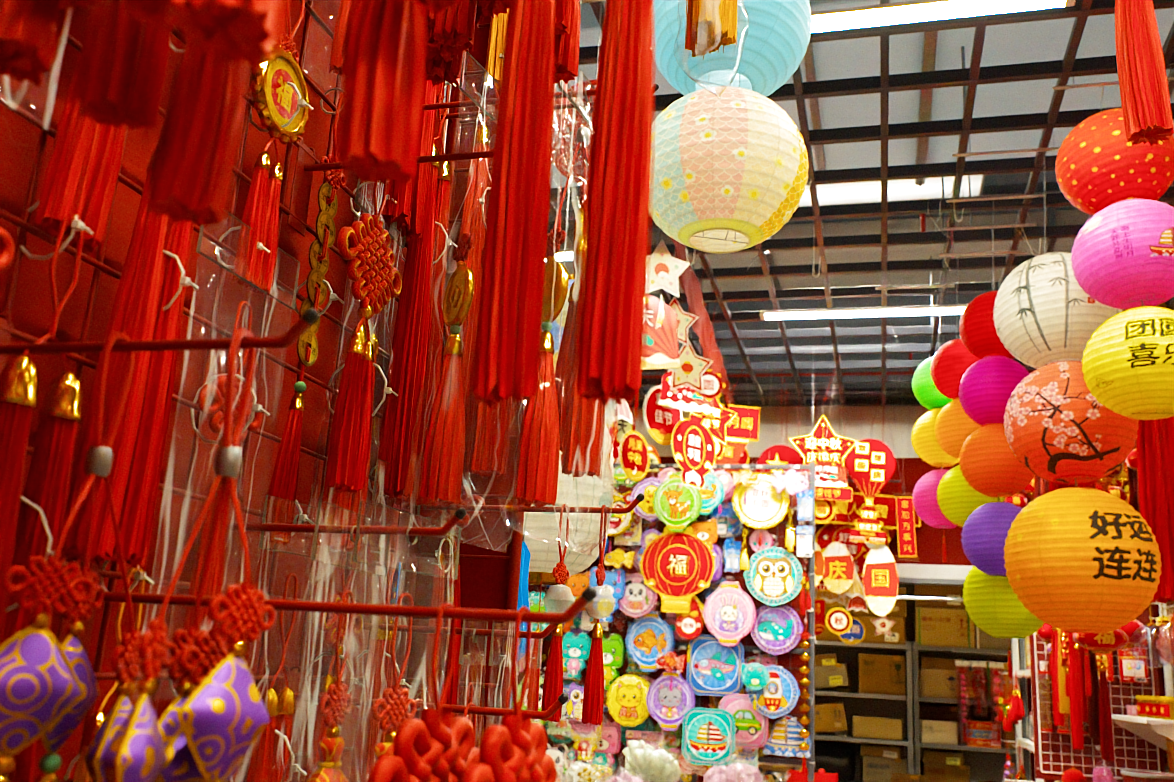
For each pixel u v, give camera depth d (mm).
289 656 737
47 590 394
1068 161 2977
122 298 526
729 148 1815
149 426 531
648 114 471
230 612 393
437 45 682
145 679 375
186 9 257
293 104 677
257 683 671
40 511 447
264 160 644
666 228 1953
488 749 418
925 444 4464
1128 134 1622
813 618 5462
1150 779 4264
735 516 5697
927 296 7106
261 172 642
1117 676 5431
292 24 751
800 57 2021
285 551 734
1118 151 2868
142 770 356
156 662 377
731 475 5799
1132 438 3075
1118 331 2753
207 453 650
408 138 347
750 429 6058
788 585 5420
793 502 5673
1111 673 5396
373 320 865
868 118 4068
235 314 680
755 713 5295
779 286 6524
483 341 455
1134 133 1613
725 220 1865
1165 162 2876
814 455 5966
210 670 405
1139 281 2794
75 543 486
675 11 1955
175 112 371
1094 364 2795
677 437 5163
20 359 450
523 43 488
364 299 679
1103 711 4001
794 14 1944
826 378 6534
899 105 3964
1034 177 3780
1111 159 2878
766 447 7120
